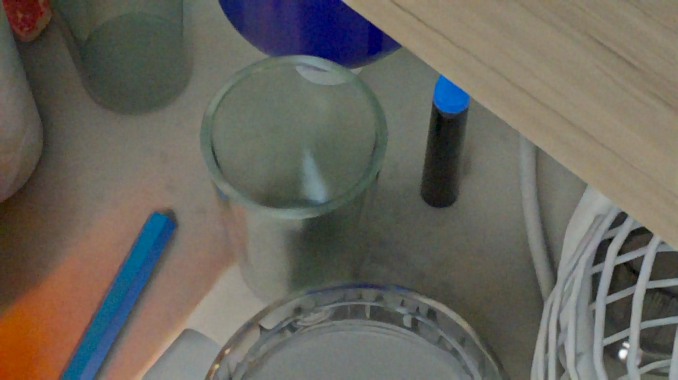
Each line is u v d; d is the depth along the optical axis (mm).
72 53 670
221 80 664
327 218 633
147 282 620
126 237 629
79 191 639
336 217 634
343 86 663
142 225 631
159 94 661
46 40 673
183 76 665
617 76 150
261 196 638
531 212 618
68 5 682
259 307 615
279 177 642
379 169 644
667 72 150
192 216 633
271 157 646
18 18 667
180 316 613
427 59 171
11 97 582
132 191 639
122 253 625
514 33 154
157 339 608
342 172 643
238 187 640
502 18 154
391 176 643
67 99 659
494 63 161
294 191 639
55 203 636
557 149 164
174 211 634
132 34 675
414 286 619
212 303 615
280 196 638
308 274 622
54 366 602
